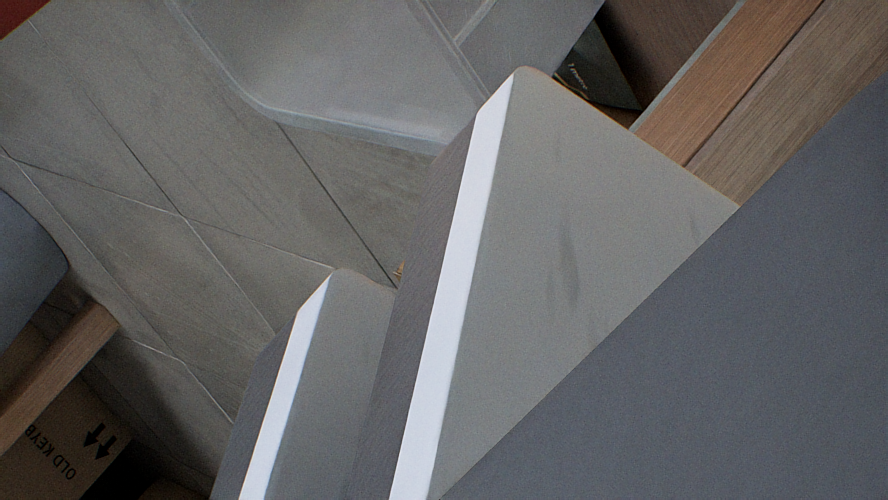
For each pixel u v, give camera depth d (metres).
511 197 0.102
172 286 2.891
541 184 0.104
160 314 3.042
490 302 0.095
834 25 0.954
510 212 0.101
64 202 2.916
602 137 0.112
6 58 2.590
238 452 0.113
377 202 2.167
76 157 2.718
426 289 0.100
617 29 1.197
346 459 0.109
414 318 0.099
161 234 2.738
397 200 2.128
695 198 0.114
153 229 2.744
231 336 2.893
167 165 2.508
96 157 2.663
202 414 3.340
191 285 2.828
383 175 2.101
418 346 0.096
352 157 2.117
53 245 3.102
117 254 2.945
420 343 0.096
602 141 0.111
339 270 0.119
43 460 3.687
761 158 0.946
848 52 0.964
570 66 1.226
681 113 0.949
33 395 3.173
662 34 1.170
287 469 0.106
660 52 1.186
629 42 1.200
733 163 0.936
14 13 1.218
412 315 0.100
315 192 2.259
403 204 2.126
